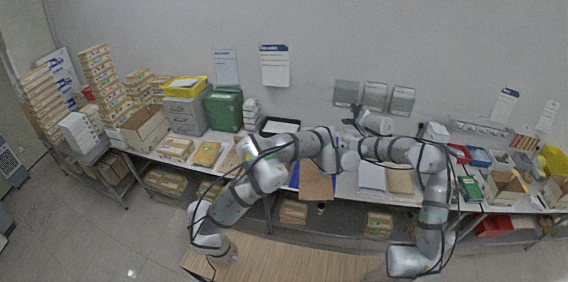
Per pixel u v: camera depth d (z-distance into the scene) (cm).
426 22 102.8
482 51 99.6
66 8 140.8
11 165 165.6
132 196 200.6
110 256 142.8
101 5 136.0
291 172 134.4
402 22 107.7
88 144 146.4
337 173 91.7
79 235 151.8
